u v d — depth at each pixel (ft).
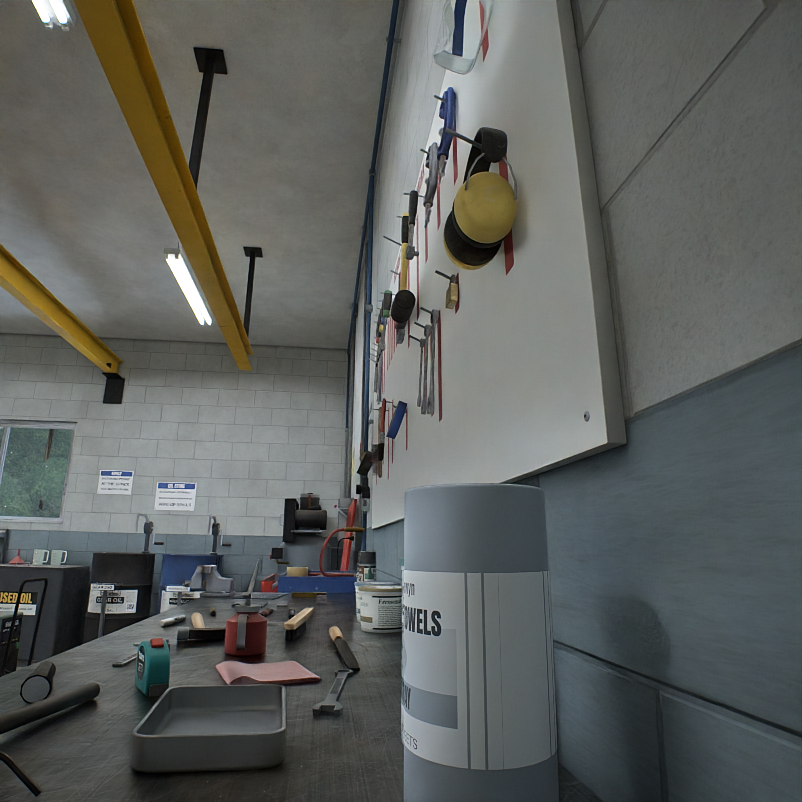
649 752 1.258
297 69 8.481
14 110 9.138
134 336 19.625
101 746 1.790
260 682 2.702
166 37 7.857
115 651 3.430
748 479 1.007
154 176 6.389
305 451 19.650
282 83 8.751
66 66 8.292
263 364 20.288
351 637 4.210
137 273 15.029
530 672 1.239
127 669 2.946
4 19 7.421
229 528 18.599
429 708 1.245
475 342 2.798
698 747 1.091
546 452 1.834
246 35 7.863
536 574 1.320
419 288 4.680
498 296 2.437
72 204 11.873
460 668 1.228
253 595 7.534
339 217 12.476
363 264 14.580
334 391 20.383
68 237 13.185
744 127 1.037
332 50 8.139
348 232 13.081
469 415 2.860
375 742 1.916
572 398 1.653
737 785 0.973
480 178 2.165
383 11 7.499
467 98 3.159
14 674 2.705
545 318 1.888
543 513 1.411
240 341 11.675
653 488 1.314
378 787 1.542
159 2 7.301
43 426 18.850
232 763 1.631
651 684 1.272
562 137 1.784
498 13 2.565
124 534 18.077
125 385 19.388
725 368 1.082
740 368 1.040
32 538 17.631
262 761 1.649
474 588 1.265
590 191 1.648
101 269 14.783
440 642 1.264
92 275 15.112
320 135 9.924
